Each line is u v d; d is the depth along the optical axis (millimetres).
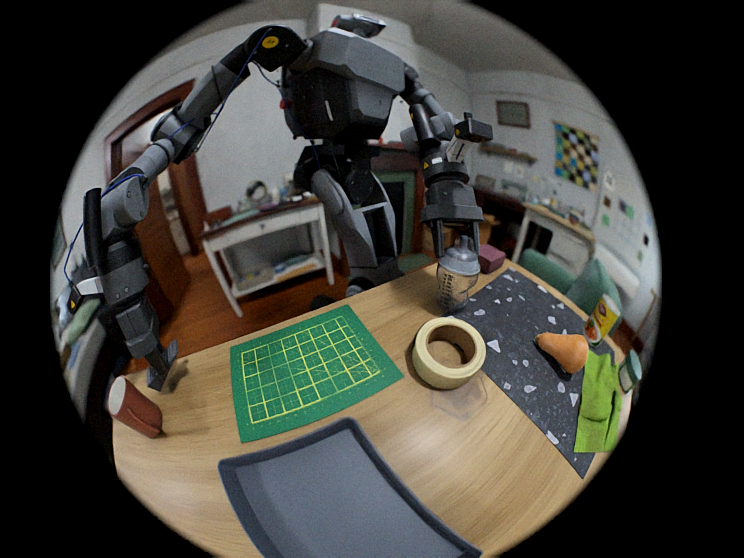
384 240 540
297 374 241
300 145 1271
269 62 141
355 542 53
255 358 262
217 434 152
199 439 136
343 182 418
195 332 1238
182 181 2044
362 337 292
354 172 405
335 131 315
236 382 223
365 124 320
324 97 246
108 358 504
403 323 313
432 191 269
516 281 377
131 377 170
